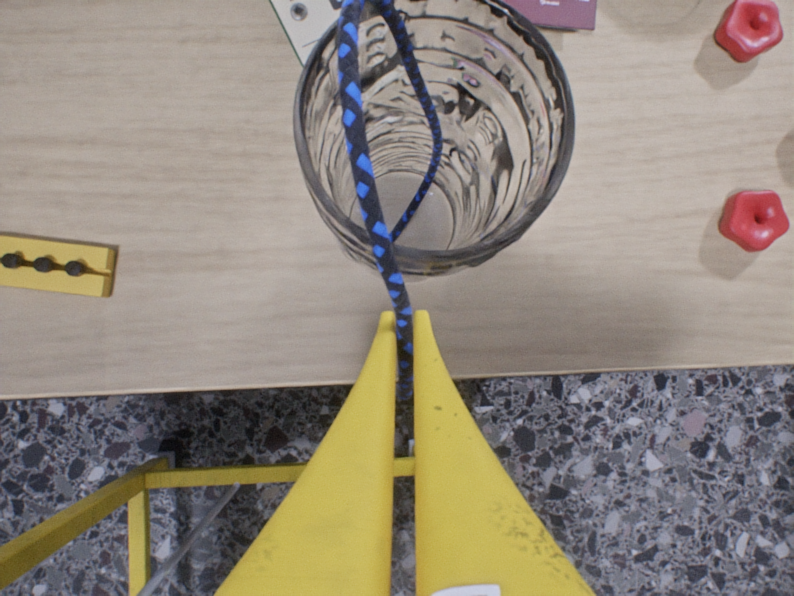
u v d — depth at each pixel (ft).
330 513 0.347
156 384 1.034
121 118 1.057
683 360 1.073
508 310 1.066
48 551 2.168
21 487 3.733
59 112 1.053
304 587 0.307
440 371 0.461
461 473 0.369
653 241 1.083
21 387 1.025
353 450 0.391
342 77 0.414
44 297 1.035
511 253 1.071
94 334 1.035
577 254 1.076
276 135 1.066
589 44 1.098
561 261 1.074
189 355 1.039
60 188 1.046
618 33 1.101
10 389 1.024
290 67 1.073
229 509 3.775
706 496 3.899
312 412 3.828
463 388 3.874
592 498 3.869
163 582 3.736
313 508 0.351
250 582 0.312
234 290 1.048
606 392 3.909
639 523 3.872
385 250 0.445
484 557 0.317
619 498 3.876
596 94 1.093
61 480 3.744
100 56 1.061
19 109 1.050
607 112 1.092
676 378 3.933
